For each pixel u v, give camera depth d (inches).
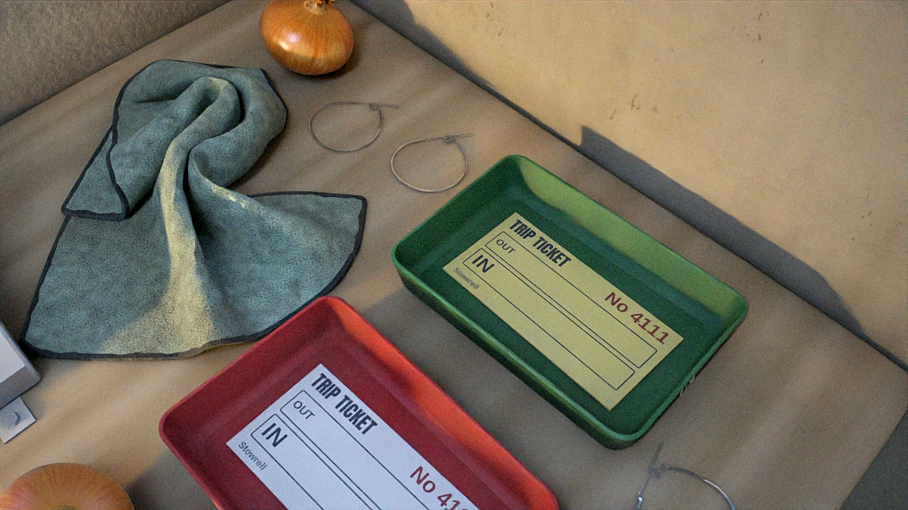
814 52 17.16
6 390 19.43
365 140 25.26
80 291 21.70
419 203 23.64
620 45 21.31
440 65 27.38
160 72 25.34
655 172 23.18
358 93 26.58
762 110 19.13
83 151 25.12
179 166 21.50
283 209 22.18
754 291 21.59
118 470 18.77
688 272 20.64
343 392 19.67
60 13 25.39
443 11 26.20
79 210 23.27
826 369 20.12
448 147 25.03
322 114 25.99
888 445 22.41
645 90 21.59
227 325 20.03
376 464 18.54
